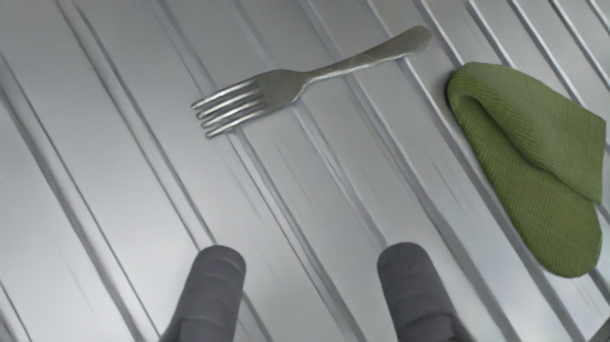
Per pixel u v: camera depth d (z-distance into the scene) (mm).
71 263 192
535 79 320
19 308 182
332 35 274
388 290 90
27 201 193
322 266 231
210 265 92
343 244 238
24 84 206
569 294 280
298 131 247
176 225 211
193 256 210
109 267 207
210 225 217
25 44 211
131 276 199
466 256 263
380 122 272
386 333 232
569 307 277
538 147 282
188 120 228
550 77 331
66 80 213
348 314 229
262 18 260
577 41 360
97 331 188
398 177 261
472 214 272
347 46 276
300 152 244
